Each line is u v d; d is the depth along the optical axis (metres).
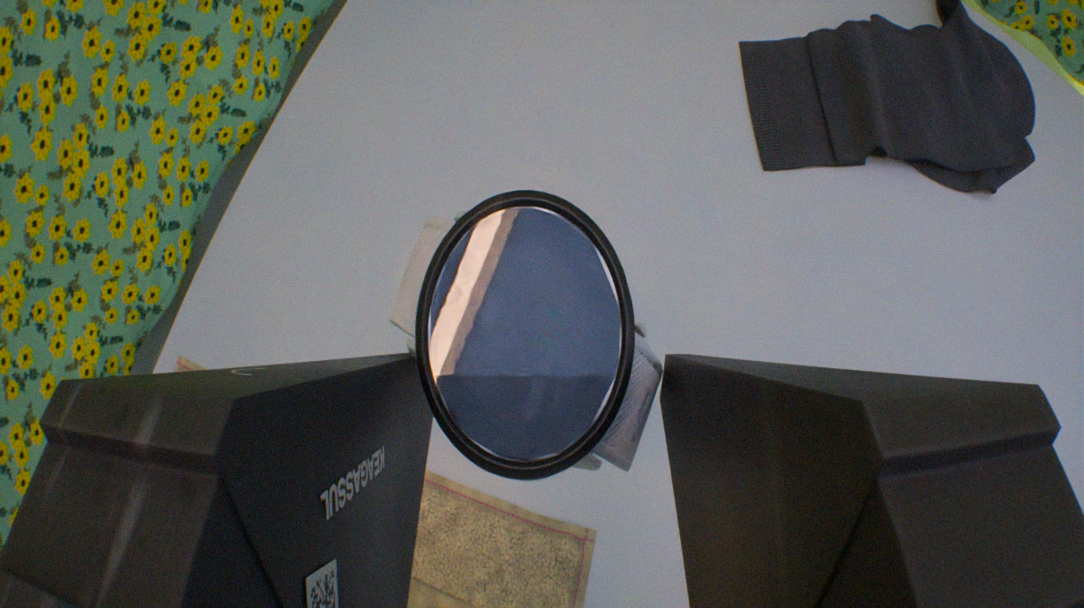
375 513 0.086
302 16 0.482
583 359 0.110
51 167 0.280
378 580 0.085
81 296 0.345
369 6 0.497
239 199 0.450
